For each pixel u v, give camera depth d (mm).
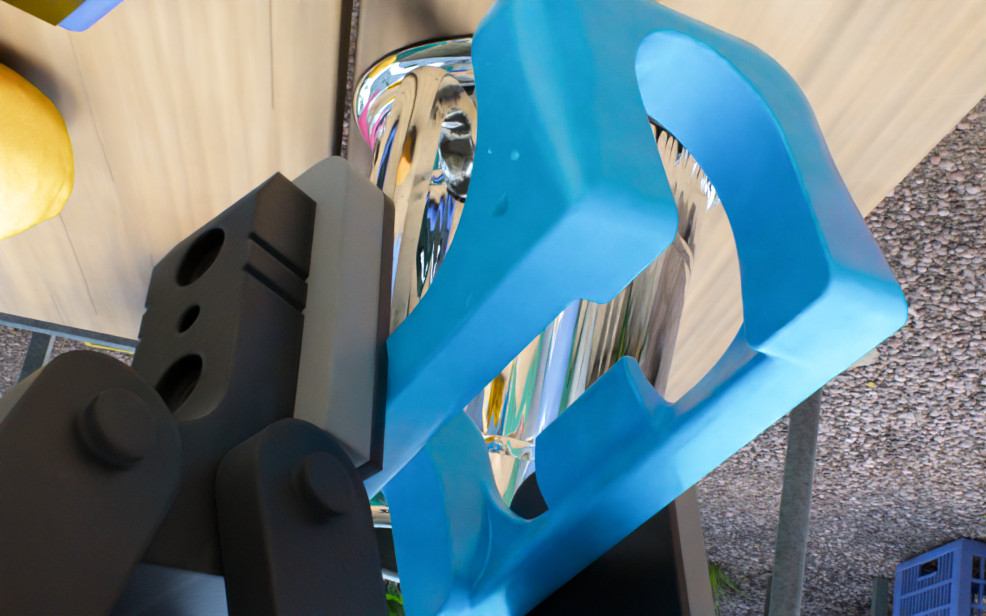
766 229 134
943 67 345
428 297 127
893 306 128
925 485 3253
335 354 124
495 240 120
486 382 129
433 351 124
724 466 3403
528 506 177
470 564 166
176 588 107
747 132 137
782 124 135
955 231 2096
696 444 141
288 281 132
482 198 123
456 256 125
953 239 2127
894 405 2812
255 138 447
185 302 132
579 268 117
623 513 150
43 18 379
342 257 133
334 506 110
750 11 337
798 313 127
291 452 112
